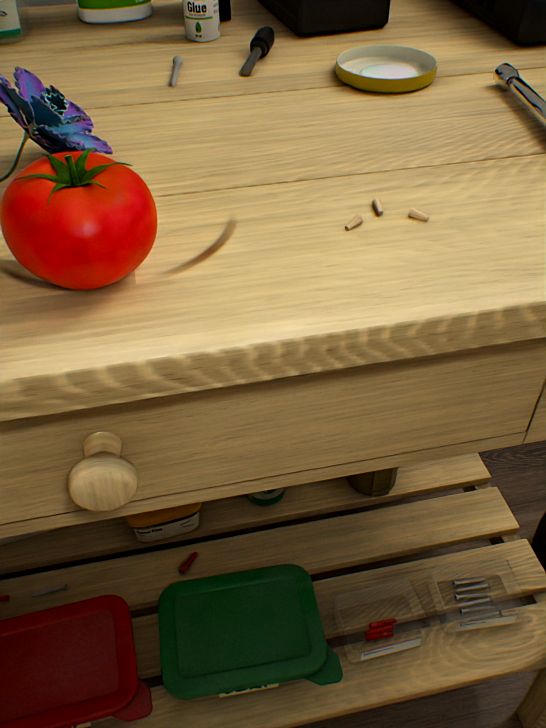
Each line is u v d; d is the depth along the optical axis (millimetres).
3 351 240
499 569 767
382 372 316
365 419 337
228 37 502
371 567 990
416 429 352
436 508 830
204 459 332
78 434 301
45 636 663
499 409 355
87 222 232
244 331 247
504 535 816
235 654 648
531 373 340
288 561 778
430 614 736
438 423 352
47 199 234
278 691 670
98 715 609
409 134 372
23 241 236
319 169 342
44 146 328
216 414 311
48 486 321
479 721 832
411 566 771
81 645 656
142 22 533
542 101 375
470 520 816
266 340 244
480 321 259
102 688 626
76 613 678
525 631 713
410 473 870
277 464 347
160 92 422
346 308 256
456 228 298
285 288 266
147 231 250
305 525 814
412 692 668
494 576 761
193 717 653
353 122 385
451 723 830
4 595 750
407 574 764
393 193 322
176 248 289
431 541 795
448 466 878
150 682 871
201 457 330
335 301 260
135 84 433
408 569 768
